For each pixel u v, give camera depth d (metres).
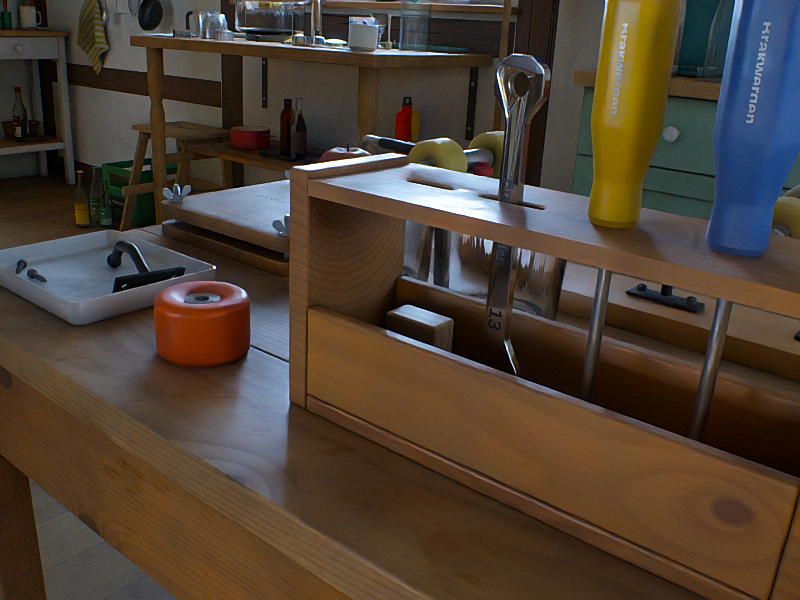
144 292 0.536
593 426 0.301
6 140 4.246
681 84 1.680
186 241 0.698
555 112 2.430
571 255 0.290
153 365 0.457
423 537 0.316
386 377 0.369
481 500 0.343
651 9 0.277
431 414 0.355
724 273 0.258
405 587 0.289
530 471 0.326
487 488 0.344
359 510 0.332
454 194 0.355
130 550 0.496
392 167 0.413
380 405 0.376
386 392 0.371
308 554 0.324
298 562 0.330
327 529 0.318
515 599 0.284
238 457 0.367
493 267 0.359
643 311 0.538
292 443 0.381
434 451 0.360
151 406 0.409
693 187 1.741
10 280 0.550
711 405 0.343
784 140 0.261
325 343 0.391
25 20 4.208
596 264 0.285
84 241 0.650
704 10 1.917
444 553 0.307
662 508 0.290
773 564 0.267
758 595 0.273
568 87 2.382
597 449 0.303
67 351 0.468
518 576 0.296
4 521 0.647
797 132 0.262
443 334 0.391
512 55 0.327
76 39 4.115
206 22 2.667
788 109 0.257
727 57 0.271
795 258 0.282
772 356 0.487
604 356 0.372
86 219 3.517
